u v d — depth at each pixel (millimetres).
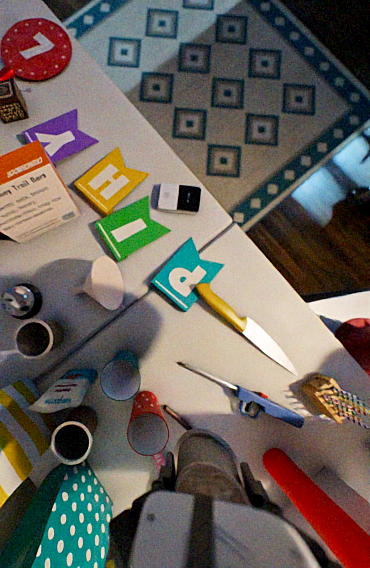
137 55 1208
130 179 377
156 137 389
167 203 364
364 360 507
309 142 1172
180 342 362
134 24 1222
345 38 1224
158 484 149
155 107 1185
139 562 87
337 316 563
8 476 224
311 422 353
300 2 1240
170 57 1208
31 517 263
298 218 1144
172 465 170
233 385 344
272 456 334
